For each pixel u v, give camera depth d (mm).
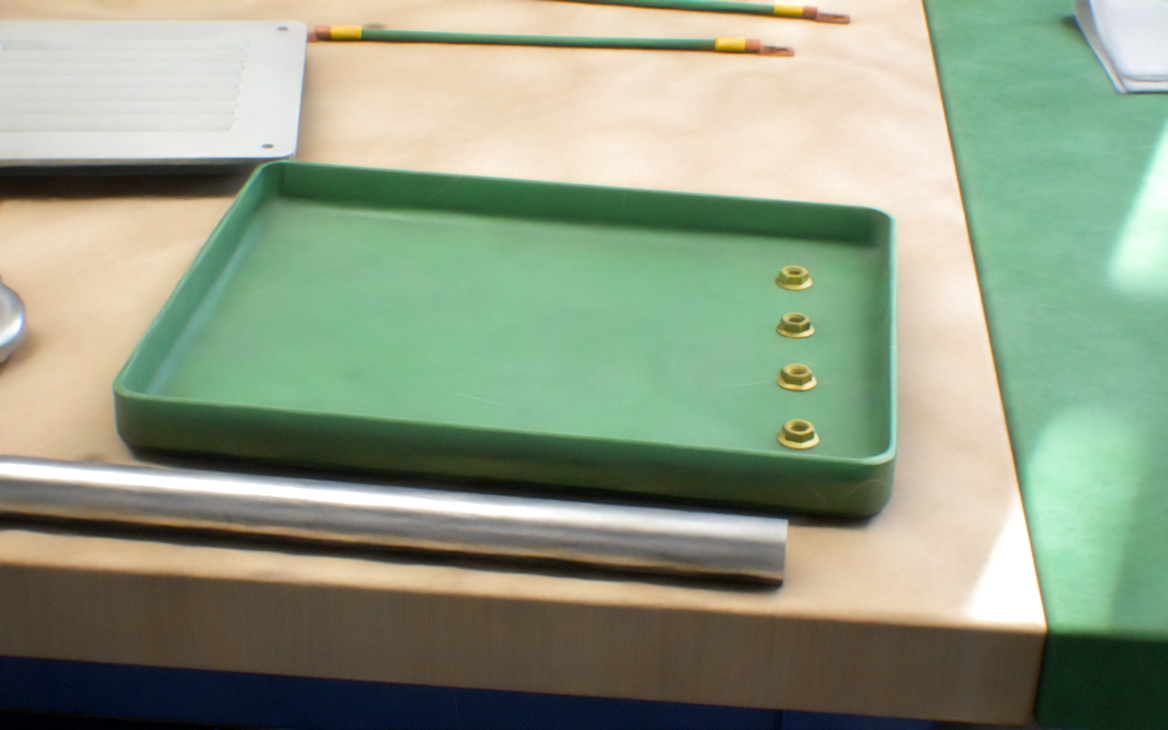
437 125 963
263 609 651
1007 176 932
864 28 1096
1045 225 887
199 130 907
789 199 903
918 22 1107
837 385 752
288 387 739
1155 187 926
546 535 645
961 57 1062
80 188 890
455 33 1056
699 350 772
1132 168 944
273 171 862
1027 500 697
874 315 798
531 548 646
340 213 865
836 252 846
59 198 881
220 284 803
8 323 751
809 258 843
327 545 660
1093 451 725
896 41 1080
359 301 798
